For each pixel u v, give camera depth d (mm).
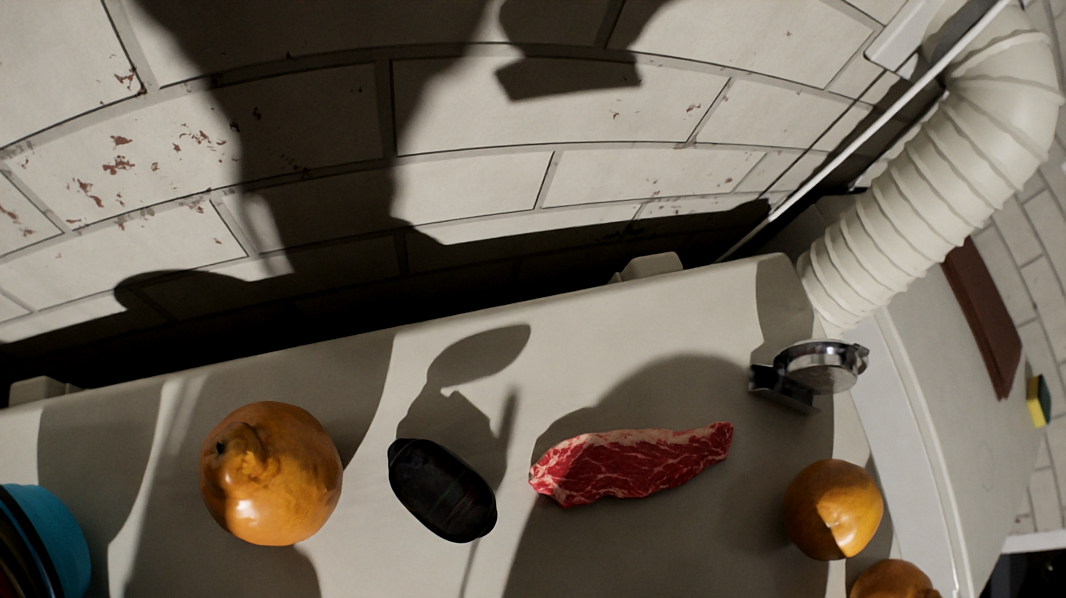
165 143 142
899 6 191
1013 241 534
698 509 237
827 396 303
